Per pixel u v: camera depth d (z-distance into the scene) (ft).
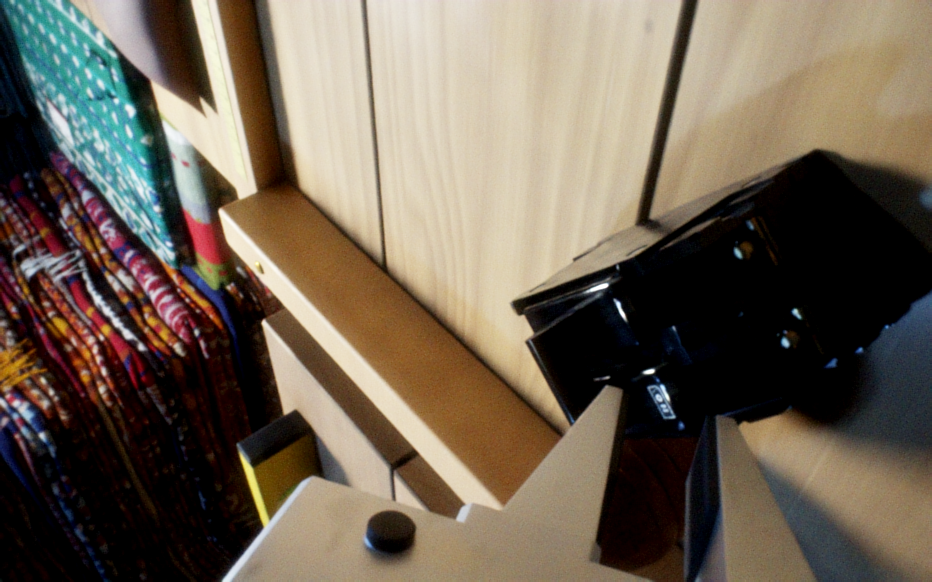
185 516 5.169
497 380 1.346
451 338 1.411
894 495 0.791
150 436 4.573
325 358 1.844
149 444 4.605
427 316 1.448
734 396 0.670
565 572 0.316
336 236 1.599
